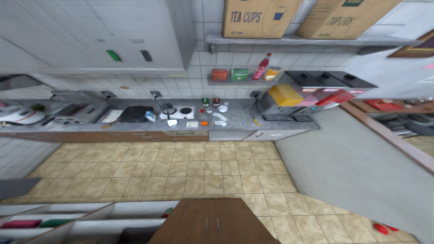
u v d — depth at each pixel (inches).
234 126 42.36
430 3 20.43
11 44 11.30
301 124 43.66
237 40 20.52
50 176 56.55
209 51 28.78
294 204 49.58
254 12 16.97
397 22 23.22
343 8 16.69
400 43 21.49
